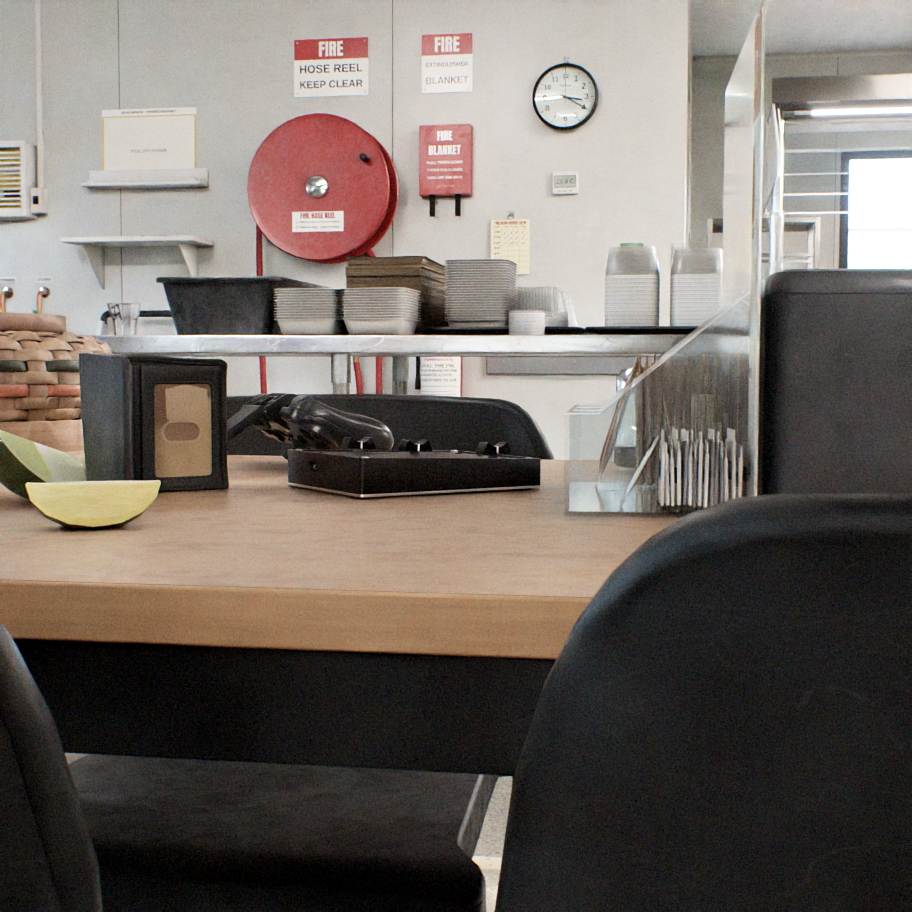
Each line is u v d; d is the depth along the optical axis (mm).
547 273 5128
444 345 2860
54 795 436
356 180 5030
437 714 534
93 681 558
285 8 5236
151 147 5357
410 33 5159
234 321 3084
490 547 659
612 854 360
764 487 825
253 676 546
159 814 1109
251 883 984
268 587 535
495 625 519
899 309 791
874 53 7751
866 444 797
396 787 1181
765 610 324
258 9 5255
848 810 325
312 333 2927
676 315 2941
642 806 352
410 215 5204
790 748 328
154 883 996
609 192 5069
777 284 802
